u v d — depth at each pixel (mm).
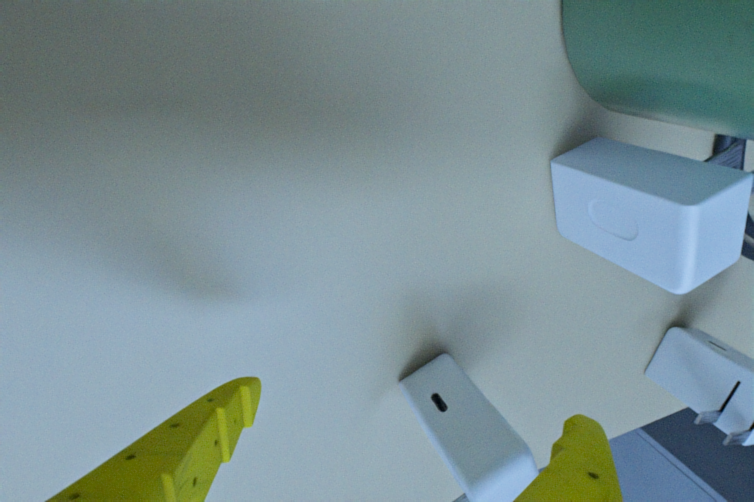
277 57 107
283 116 113
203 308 125
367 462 179
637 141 167
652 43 109
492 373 188
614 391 235
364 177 128
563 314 191
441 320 163
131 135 101
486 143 140
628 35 113
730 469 1033
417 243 145
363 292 144
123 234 109
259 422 149
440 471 201
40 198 99
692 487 1031
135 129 101
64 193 100
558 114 147
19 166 95
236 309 129
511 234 160
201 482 88
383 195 133
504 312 176
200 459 87
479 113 135
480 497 125
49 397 117
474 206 148
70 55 91
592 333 206
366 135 123
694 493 1029
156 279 116
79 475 130
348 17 109
